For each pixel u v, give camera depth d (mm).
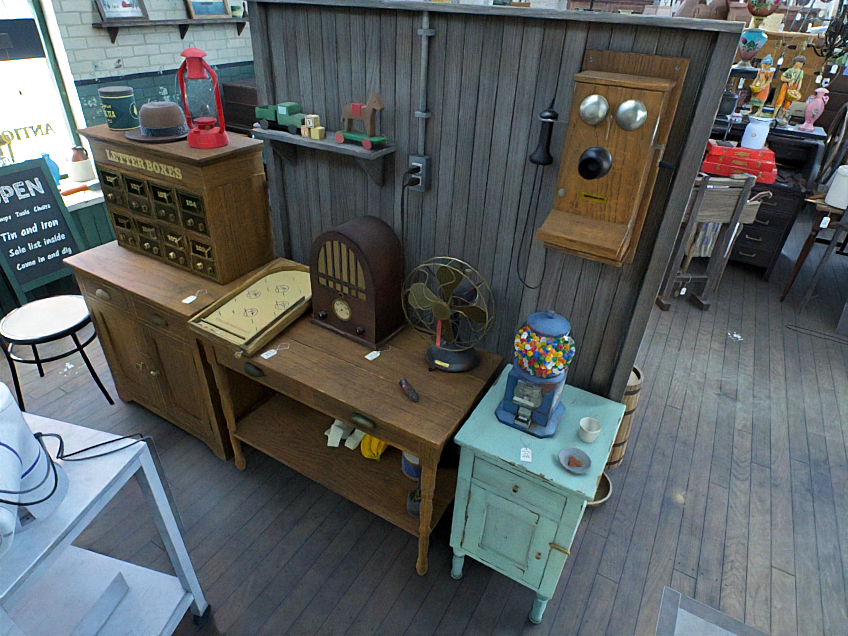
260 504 2109
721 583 1888
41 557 1000
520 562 1624
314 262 1745
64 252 3275
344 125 1715
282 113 1687
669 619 1769
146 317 2049
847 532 2090
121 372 2448
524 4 7780
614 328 1556
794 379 2960
